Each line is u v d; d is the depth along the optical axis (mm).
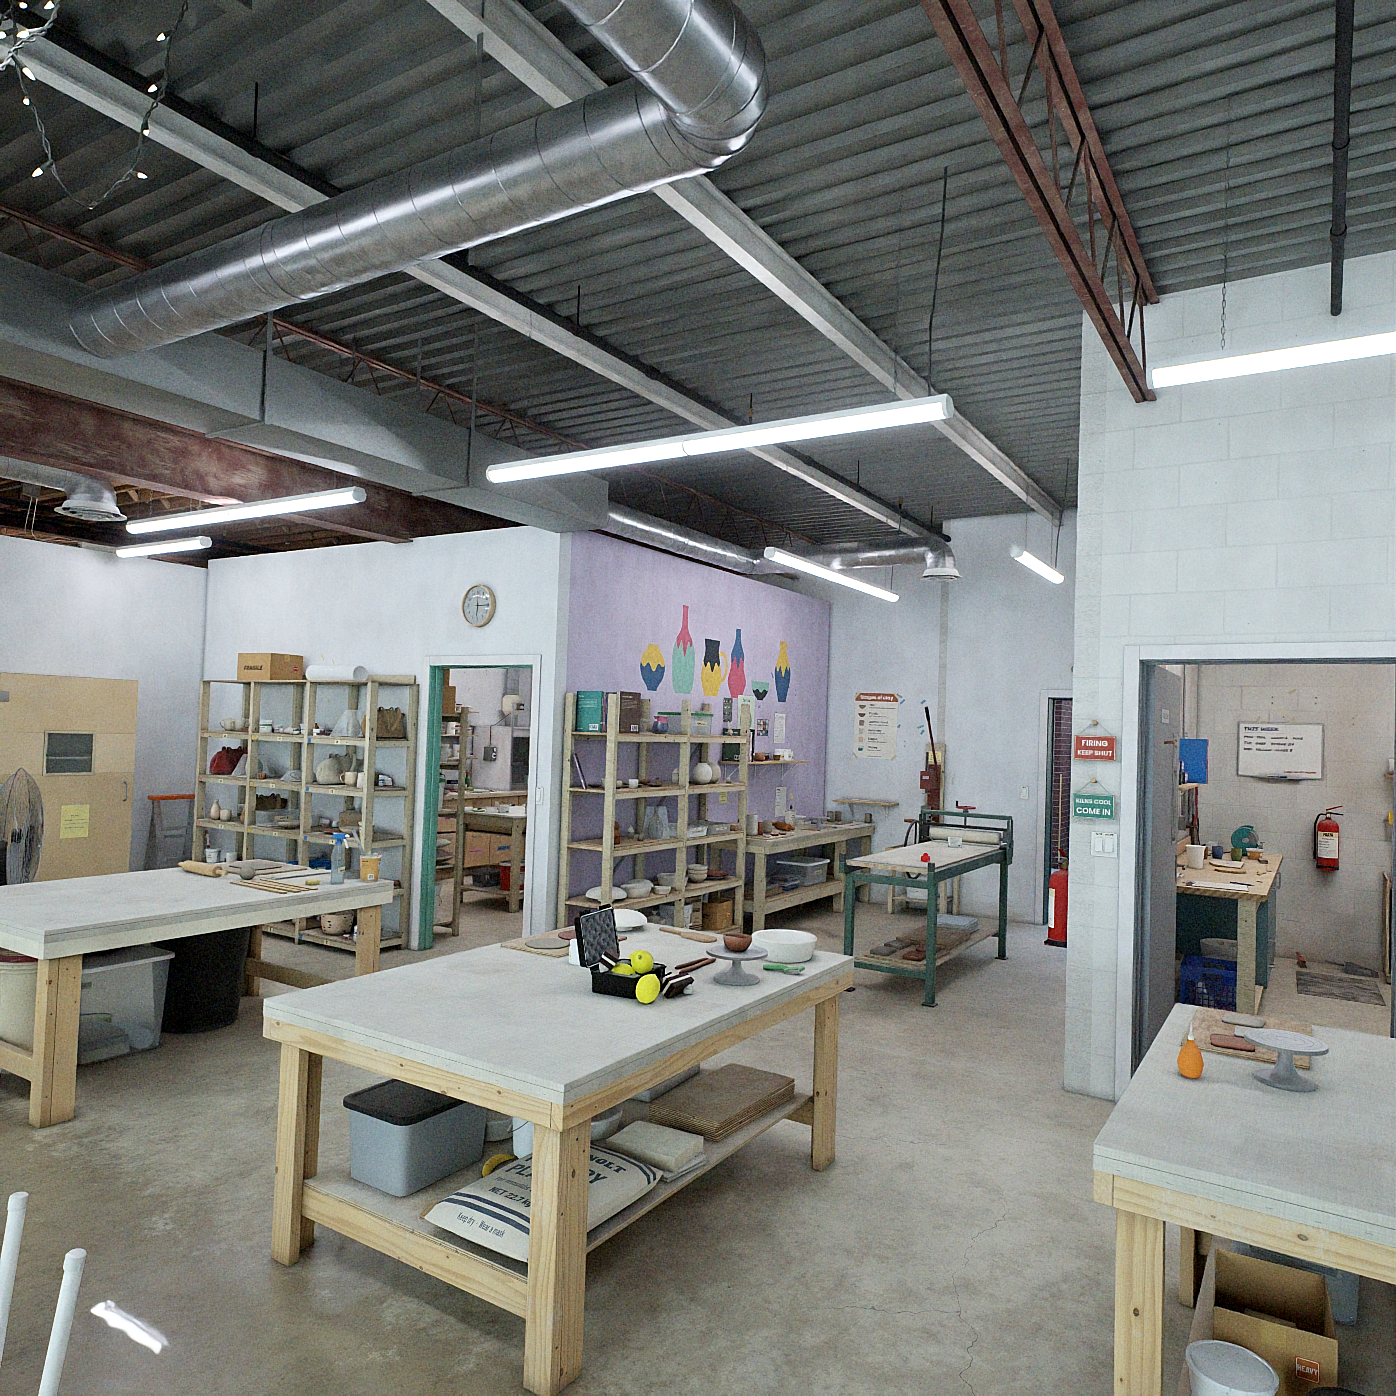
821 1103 3803
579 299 4777
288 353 5821
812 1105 3878
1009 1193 3670
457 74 3320
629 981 3207
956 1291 3012
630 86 2255
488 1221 2669
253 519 8687
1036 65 3181
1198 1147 2039
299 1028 2983
